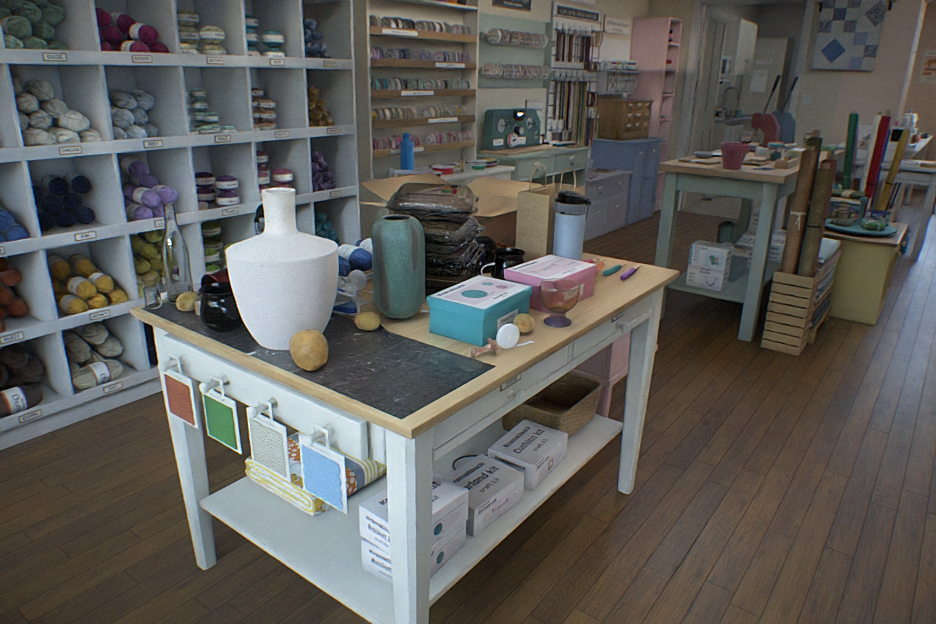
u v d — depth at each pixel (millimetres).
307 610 1709
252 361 1311
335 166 3549
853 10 5556
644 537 2013
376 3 3770
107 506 2093
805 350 3449
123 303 2616
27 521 2010
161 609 1696
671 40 6469
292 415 1287
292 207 1313
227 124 3004
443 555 1527
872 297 3800
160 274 2960
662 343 3501
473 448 2029
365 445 1189
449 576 1507
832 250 3540
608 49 6125
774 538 2017
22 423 2403
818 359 3340
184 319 1515
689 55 6514
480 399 1294
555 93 5482
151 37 2495
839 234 3831
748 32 8470
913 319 3945
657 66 6386
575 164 5209
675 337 3586
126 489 2181
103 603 1708
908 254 5481
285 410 1298
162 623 1653
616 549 1959
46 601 1707
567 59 5569
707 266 3662
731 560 1921
